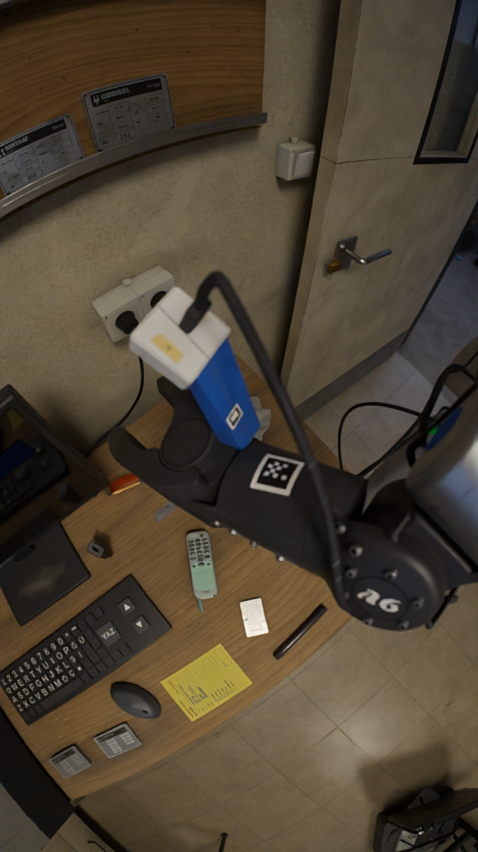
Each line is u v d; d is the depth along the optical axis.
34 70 0.171
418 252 0.923
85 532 0.655
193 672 0.541
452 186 0.692
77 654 0.529
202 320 0.154
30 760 0.399
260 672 0.541
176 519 0.670
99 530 0.658
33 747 0.435
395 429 1.614
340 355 1.227
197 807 0.859
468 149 0.575
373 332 1.264
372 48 0.251
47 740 0.449
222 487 0.207
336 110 0.363
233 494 0.201
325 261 0.680
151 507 0.680
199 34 0.225
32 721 0.454
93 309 0.535
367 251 0.744
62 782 0.402
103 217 0.411
